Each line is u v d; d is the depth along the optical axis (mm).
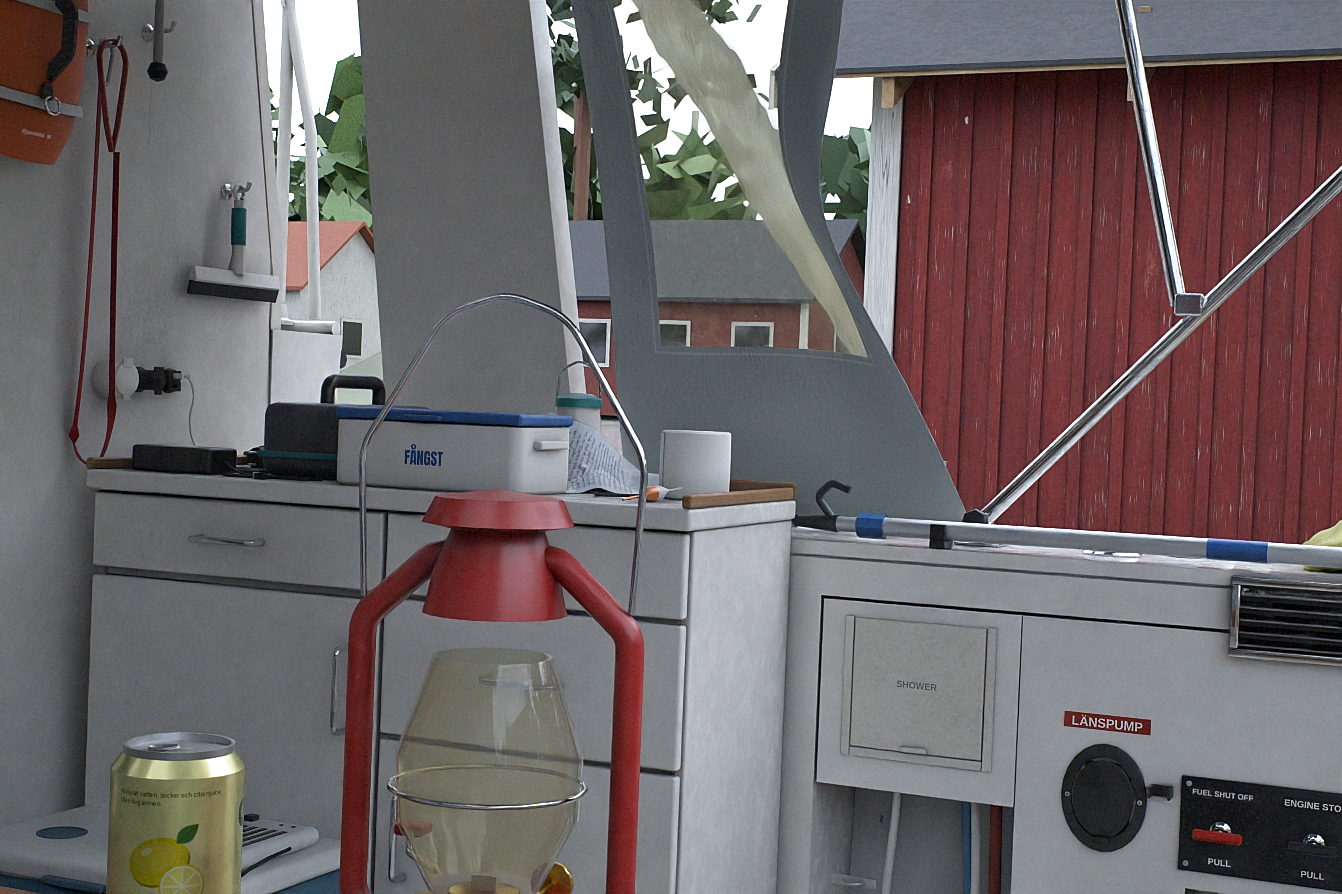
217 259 3167
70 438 2847
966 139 6689
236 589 2714
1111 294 6490
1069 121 6549
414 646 2587
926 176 6751
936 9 6978
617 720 839
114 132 2847
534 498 844
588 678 2474
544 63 3110
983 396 6680
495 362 3154
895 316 6911
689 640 2436
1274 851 2481
